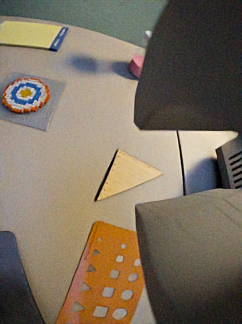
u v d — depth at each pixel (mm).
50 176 187
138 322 113
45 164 193
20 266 118
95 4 1105
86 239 162
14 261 119
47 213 164
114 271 149
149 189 219
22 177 175
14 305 88
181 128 54
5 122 202
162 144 270
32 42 305
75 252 151
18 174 175
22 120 212
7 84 235
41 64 283
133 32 1313
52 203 172
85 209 180
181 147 283
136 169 226
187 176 253
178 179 243
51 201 173
